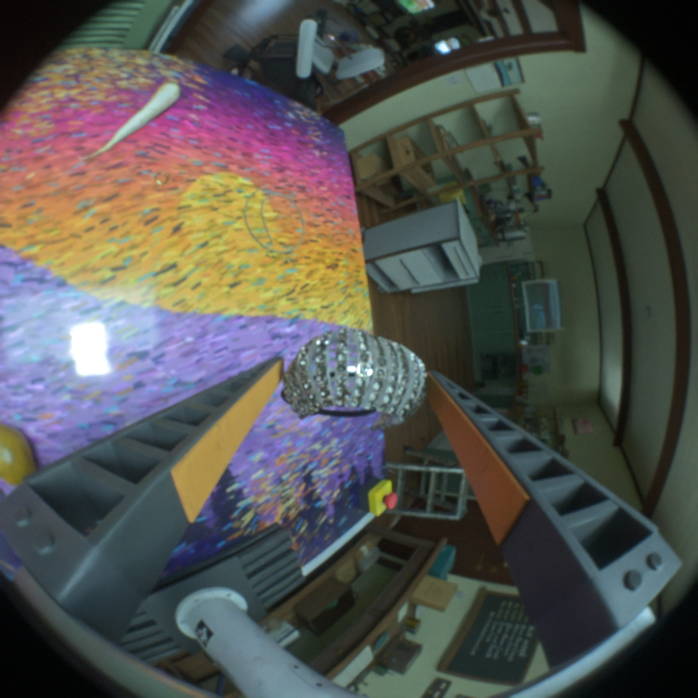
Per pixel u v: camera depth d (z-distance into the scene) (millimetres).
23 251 131
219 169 352
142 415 270
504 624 878
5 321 120
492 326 4555
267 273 436
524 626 784
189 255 327
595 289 3519
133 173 241
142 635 137
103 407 229
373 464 650
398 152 1684
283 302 461
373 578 1667
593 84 535
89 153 175
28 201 119
